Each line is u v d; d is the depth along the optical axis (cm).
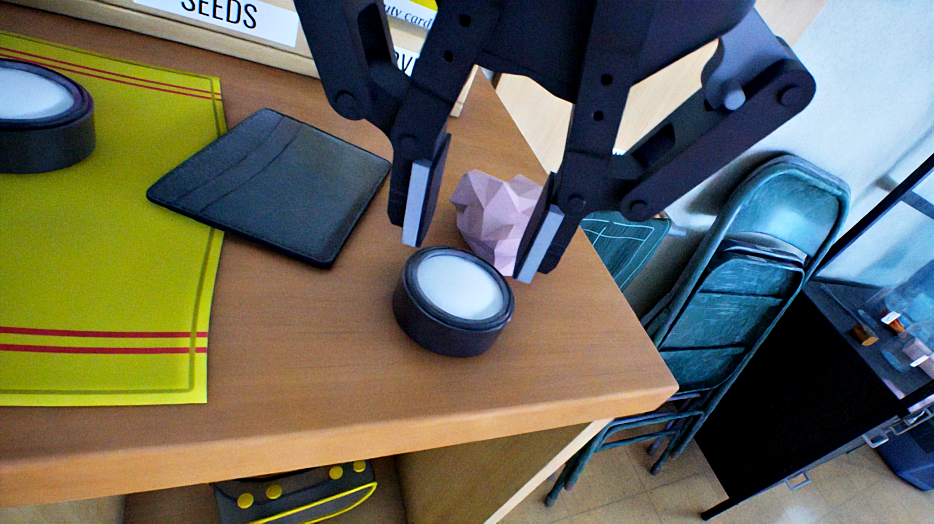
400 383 16.2
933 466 203.6
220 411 12.7
